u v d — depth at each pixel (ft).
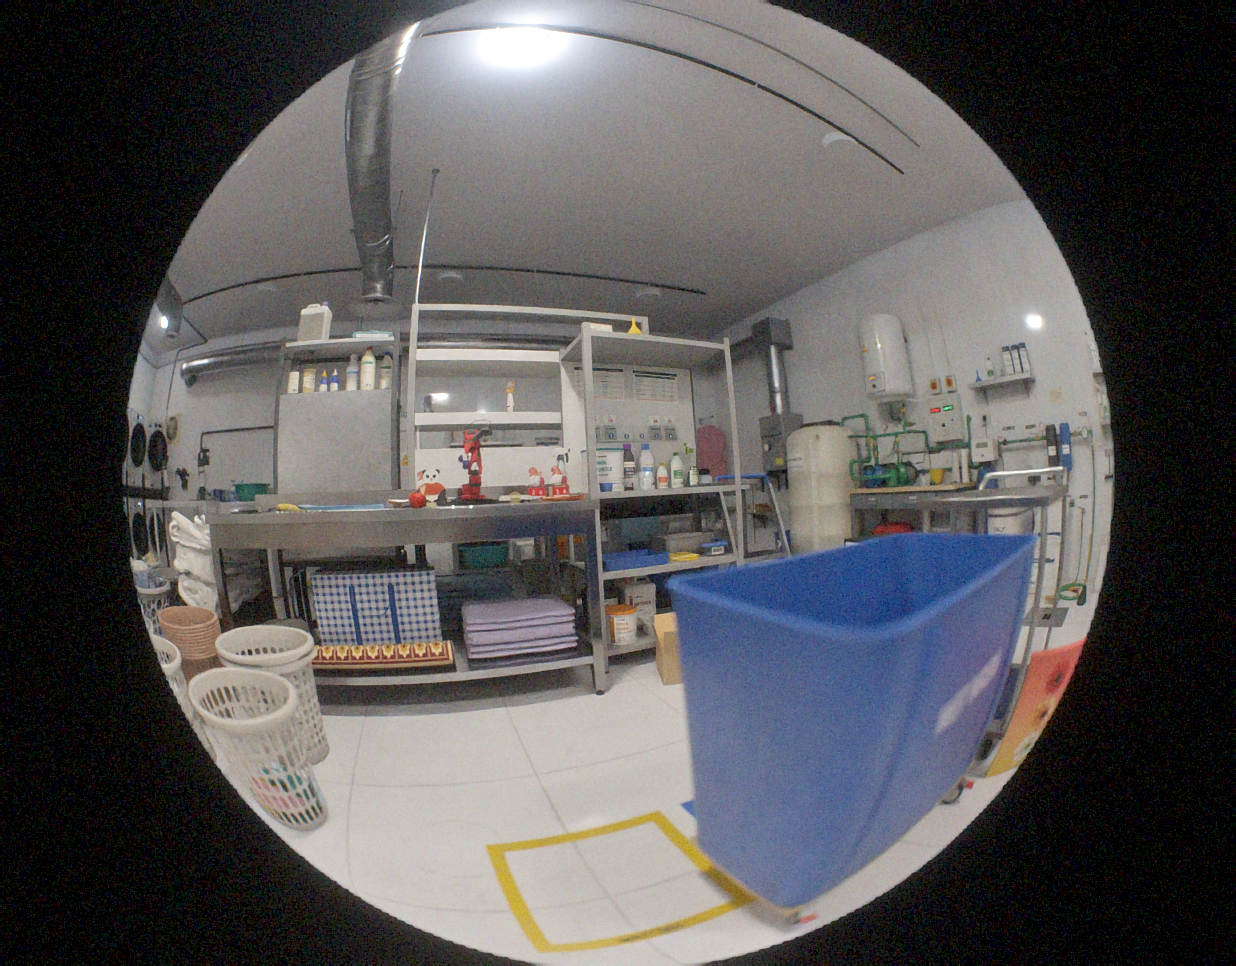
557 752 4.453
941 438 10.115
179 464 11.534
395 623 5.769
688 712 2.316
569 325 18.471
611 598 7.905
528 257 12.523
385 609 5.744
